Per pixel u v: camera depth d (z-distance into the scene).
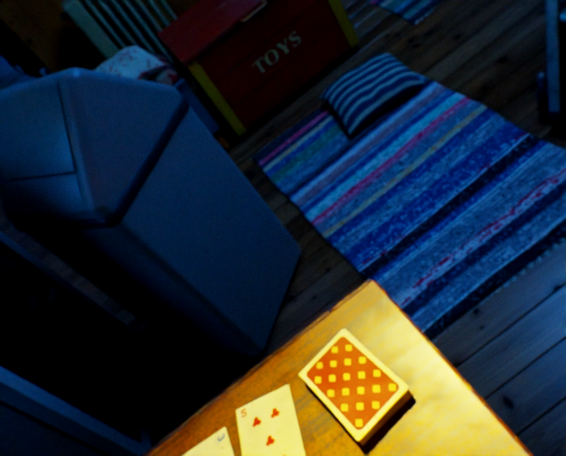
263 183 2.023
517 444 0.403
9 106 1.194
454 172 1.603
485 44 1.896
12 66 4.311
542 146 1.509
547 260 1.305
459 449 0.419
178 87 2.048
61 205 1.166
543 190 1.421
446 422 0.436
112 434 1.386
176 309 1.427
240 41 2.047
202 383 1.582
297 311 1.574
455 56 1.935
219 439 0.527
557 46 1.391
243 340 1.471
